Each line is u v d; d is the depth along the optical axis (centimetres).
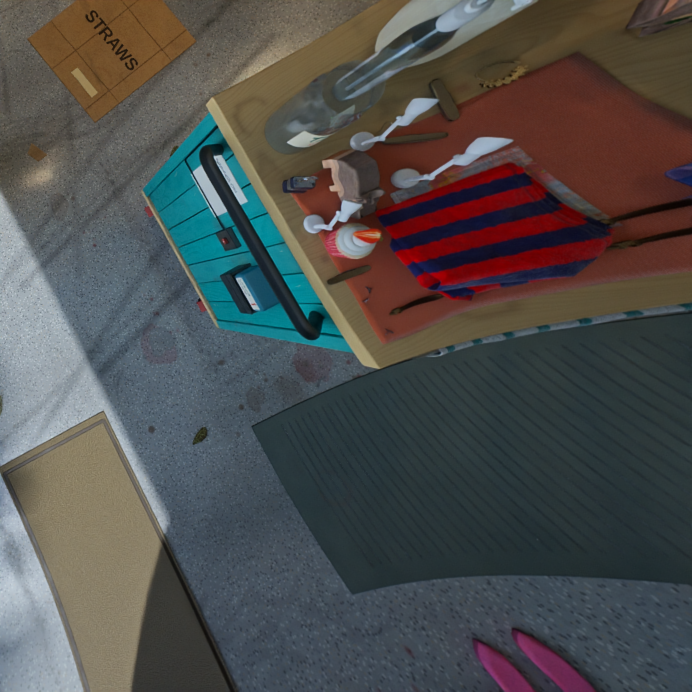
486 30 83.4
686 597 163.9
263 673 158.7
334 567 161.1
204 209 121.8
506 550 162.9
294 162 81.4
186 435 165.1
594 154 81.1
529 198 79.5
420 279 77.5
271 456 164.0
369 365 79.3
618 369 168.5
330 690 158.9
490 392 167.3
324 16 182.1
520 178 79.9
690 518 165.1
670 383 168.4
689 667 162.6
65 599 158.9
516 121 81.7
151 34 181.0
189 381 167.2
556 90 82.1
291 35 181.5
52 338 168.6
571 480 165.2
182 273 171.4
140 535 161.0
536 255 76.1
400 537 162.3
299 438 164.8
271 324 111.0
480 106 82.0
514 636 160.8
